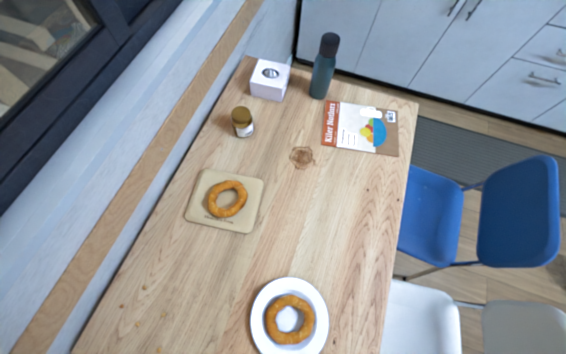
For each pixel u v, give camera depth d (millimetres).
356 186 822
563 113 1621
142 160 666
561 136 1838
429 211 1093
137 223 754
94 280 654
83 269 590
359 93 985
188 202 783
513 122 1877
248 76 1004
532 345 664
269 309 644
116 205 627
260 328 637
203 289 684
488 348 768
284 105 950
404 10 1421
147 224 751
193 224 755
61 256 531
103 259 646
